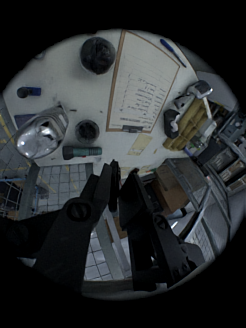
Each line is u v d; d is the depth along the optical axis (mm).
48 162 287
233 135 716
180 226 1416
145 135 358
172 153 636
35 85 83
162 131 367
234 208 491
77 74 109
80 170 1803
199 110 277
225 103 407
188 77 141
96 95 169
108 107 208
